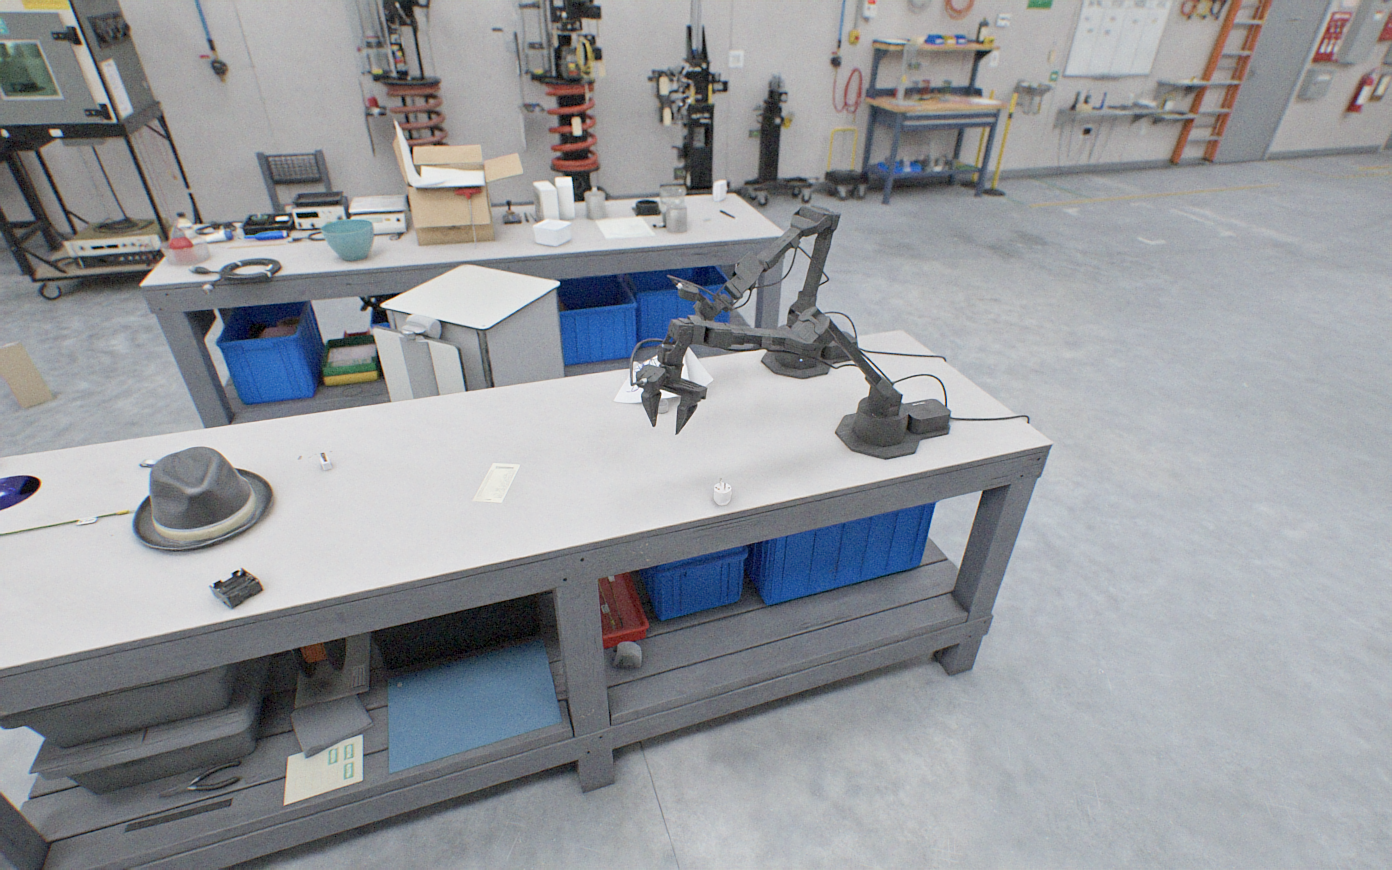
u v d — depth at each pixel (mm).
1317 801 1966
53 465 1621
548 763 1796
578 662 1644
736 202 3582
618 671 1909
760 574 2087
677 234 3131
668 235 3116
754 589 2174
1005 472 1817
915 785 1972
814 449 1761
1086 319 4696
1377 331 4668
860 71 6591
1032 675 2293
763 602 2131
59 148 4996
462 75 5594
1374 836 1889
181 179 5327
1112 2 7175
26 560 1370
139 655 1245
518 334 2486
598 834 1837
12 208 5079
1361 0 8267
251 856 1603
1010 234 6190
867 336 2314
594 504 1559
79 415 3401
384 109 5387
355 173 5695
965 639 2182
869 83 6722
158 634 1233
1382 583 2693
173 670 1284
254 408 2951
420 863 1767
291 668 1887
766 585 2071
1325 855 1844
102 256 4479
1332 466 3339
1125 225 6515
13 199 5055
